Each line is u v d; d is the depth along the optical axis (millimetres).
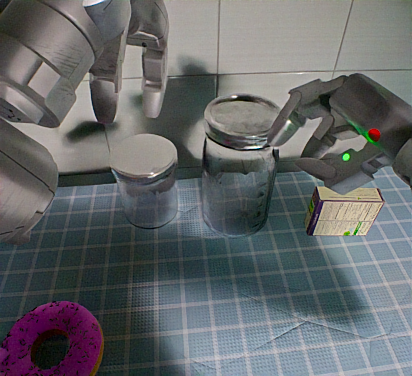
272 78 579
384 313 403
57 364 329
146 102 400
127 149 439
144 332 384
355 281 433
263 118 384
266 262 452
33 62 180
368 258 458
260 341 379
